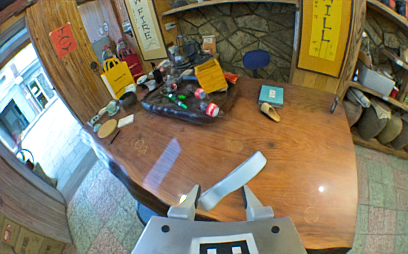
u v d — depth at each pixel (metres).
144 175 0.512
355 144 1.129
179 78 0.869
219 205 0.402
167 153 0.573
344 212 0.275
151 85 0.970
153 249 0.062
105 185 1.314
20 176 0.523
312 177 0.397
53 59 0.765
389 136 0.732
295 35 0.937
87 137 0.781
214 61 0.725
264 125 0.597
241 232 0.077
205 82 0.689
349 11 0.426
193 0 1.117
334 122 0.534
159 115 0.763
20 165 0.602
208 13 1.193
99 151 0.671
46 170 1.579
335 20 0.550
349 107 0.932
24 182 0.549
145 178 0.502
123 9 1.244
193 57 1.327
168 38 1.346
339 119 0.539
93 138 0.733
